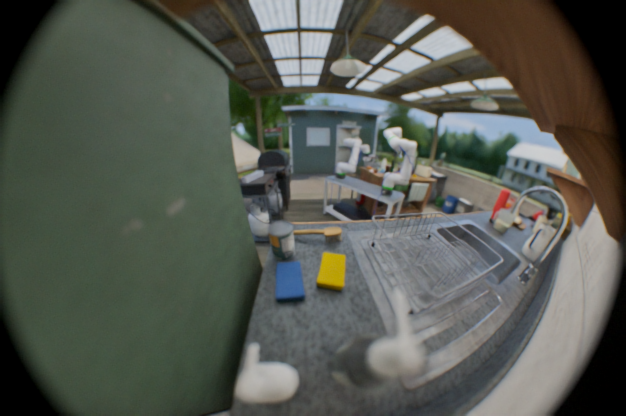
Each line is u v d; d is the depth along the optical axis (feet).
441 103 6.156
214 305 0.669
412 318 0.683
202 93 0.551
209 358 0.453
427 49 2.152
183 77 0.381
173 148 0.448
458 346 0.360
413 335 0.570
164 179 0.419
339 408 0.278
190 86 0.447
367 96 7.535
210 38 2.133
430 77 3.844
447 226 1.649
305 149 17.174
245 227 1.318
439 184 8.817
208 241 0.729
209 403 0.254
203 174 0.692
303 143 16.795
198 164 0.640
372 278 1.067
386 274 1.018
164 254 0.402
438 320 0.592
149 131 0.307
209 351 0.480
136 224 0.289
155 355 0.193
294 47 3.558
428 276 0.974
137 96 0.209
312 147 17.052
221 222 0.893
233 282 0.965
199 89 0.517
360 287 1.007
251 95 7.477
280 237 1.168
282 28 2.395
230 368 0.581
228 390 0.443
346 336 0.663
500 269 0.914
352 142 5.895
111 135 0.165
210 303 0.637
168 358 0.236
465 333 0.408
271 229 1.249
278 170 6.325
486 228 1.418
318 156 17.626
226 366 0.554
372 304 0.851
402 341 0.196
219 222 0.867
